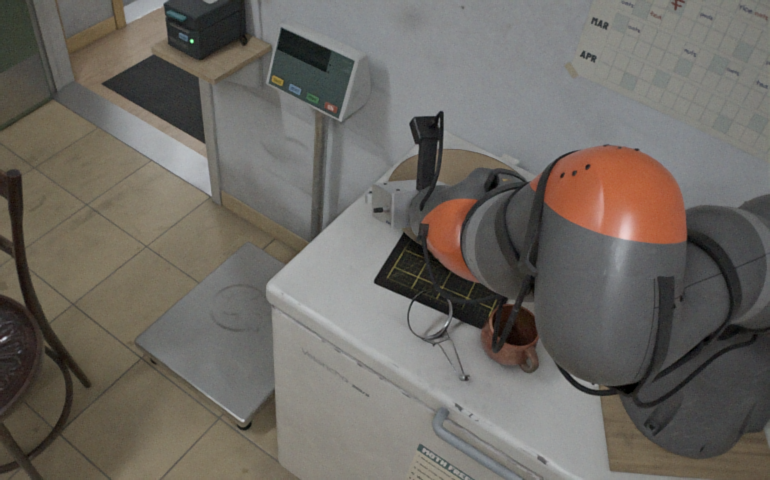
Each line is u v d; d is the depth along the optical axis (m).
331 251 1.254
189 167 2.586
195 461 1.805
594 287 0.549
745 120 1.181
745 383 0.919
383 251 1.268
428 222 0.979
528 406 1.075
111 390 1.917
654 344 0.566
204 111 2.157
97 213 2.376
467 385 1.090
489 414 1.058
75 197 2.417
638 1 1.168
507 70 1.425
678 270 0.556
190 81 2.962
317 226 2.072
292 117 1.939
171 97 2.868
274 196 2.243
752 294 0.647
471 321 1.176
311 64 1.593
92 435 1.816
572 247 0.562
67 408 1.638
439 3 1.420
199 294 2.047
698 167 1.298
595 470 1.009
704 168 1.291
